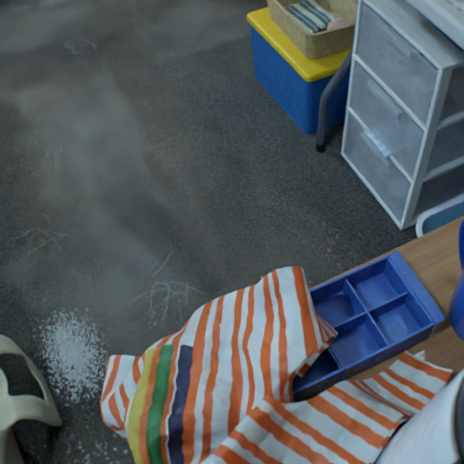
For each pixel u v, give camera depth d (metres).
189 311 1.501
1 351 1.249
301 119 1.813
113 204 1.710
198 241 1.625
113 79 2.039
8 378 1.399
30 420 1.335
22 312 1.509
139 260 1.595
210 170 1.772
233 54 2.093
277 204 1.690
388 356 0.544
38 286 1.555
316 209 1.675
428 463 0.324
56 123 1.921
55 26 2.259
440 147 1.753
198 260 1.589
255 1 2.295
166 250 1.611
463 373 0.326
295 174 1.753
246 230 1.641
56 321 1.492
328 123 1.843
